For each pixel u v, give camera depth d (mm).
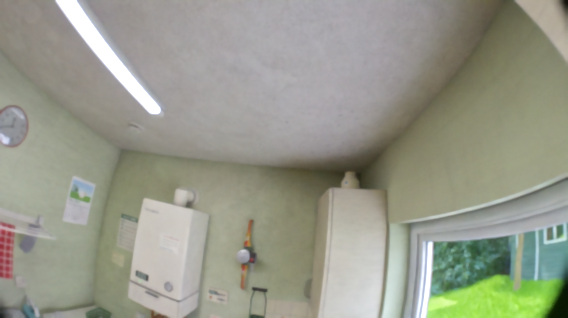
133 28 448
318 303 771
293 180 1435
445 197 485
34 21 305
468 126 406
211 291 1097
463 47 360
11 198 500
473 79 372
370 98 653
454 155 465
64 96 804
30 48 412
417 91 569
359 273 782
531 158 185
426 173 614
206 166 1524
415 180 686
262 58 557
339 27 426
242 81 661
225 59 571
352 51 487
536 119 172
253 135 1038
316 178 1429
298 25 440
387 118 745
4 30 252
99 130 1260
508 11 187
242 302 1082
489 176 312
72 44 462
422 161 650
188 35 487
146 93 708
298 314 1025
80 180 1139
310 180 1426
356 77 574
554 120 123
